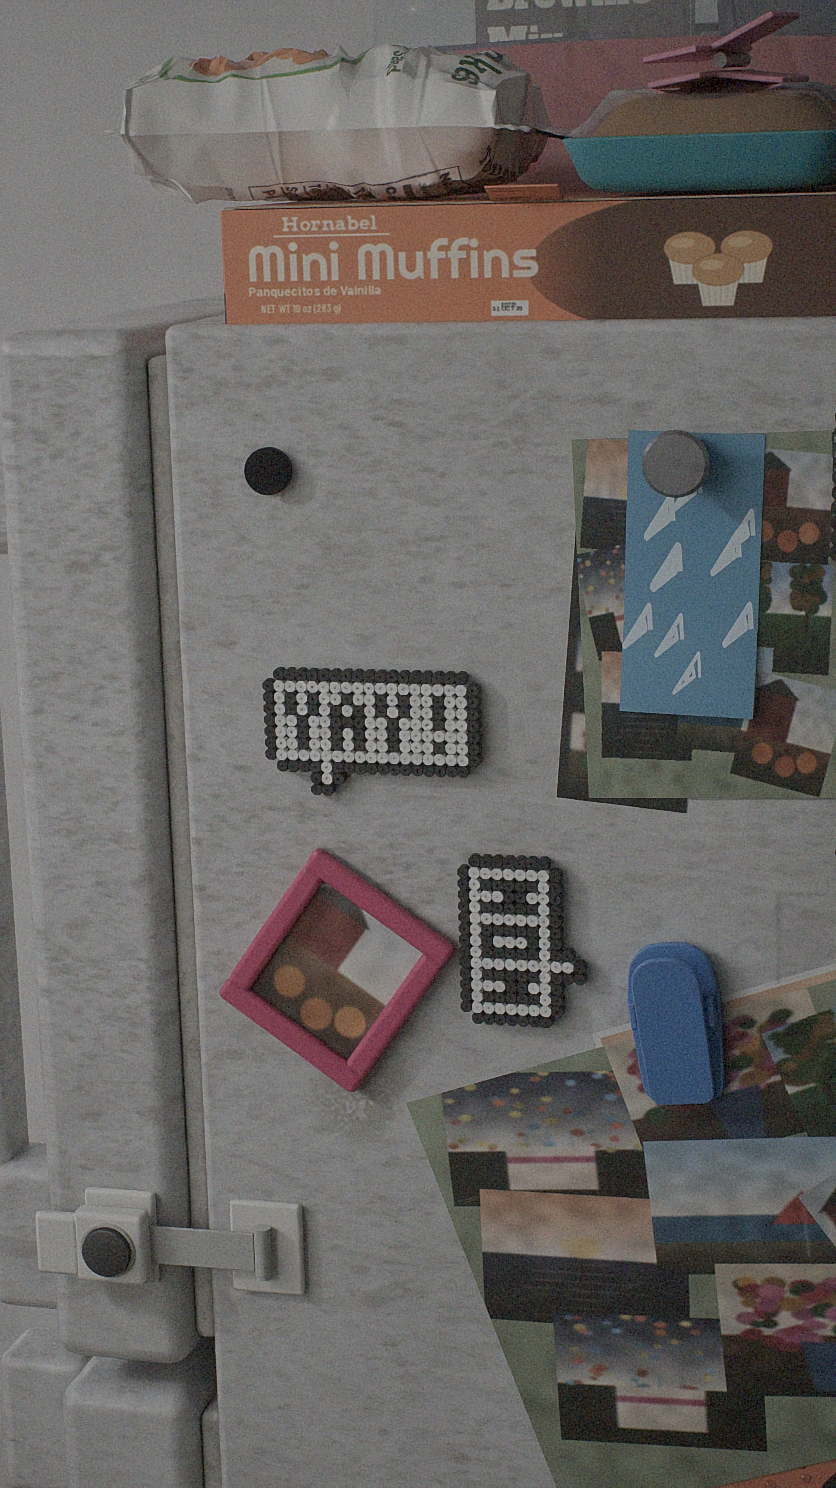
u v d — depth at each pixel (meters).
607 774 1.065
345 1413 1.166
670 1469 1.128
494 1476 1.153
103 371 1.084
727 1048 1.078
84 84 1.888
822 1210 1.083
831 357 1.005
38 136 1.906
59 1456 1.254
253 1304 1.166
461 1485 1.159
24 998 2.072
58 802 1.135
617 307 1.030
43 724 1.128
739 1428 1.115
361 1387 1.161
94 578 1.106
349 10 1.826
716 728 1.049
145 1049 1.151
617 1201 1.107
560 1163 1.110
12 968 1.228
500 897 1.084
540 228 1.030
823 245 1.005
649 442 1.013
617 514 1.039
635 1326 1.118
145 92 1.095
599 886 1.078
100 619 1.110
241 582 1.089
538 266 1.034
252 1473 1.186
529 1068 1.104
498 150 1.085
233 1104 1.146
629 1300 1.116
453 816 1.088
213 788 1.114
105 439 1.091
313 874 1.101
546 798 1.076
